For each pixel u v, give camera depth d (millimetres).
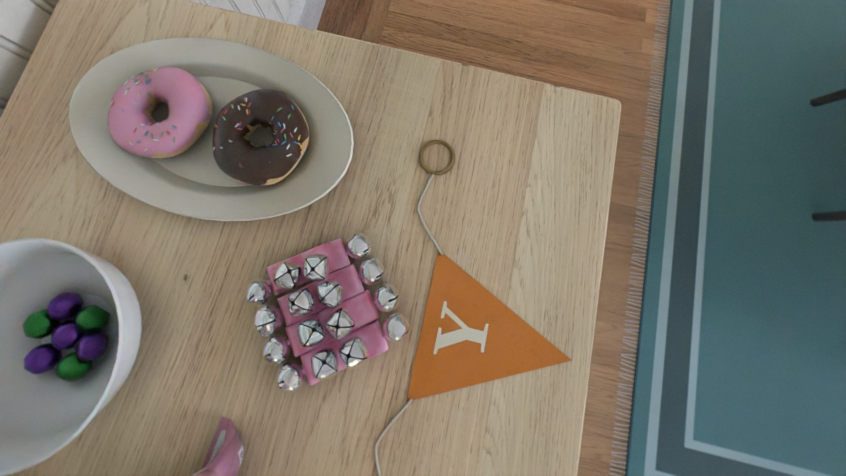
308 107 362
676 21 1264
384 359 331
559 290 346
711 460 989
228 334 333
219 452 288
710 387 1026
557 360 332
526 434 320
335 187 362
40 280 321
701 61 1234
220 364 327
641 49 1246
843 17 1280
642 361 1037
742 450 995
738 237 1114
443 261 348
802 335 1059
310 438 317
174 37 392
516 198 363
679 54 1238
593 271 350
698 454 991
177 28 394
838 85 1226
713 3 1282
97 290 329
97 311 314
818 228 1125
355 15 1252
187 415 318
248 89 375
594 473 982
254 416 319
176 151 340
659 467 983
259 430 317
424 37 1240
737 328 1060
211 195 343
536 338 336
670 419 1008
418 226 356
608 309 1070
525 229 357
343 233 353
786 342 1055
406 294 343
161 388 322
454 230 356
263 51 366
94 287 328
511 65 1225
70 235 348
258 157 327
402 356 332
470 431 320
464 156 371
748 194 1143
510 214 360
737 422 1009
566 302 344
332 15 1250
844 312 1075
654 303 1070
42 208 353
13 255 295
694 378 1030
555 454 318
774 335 1058
